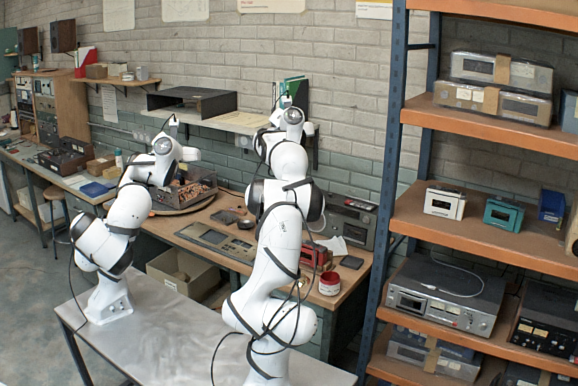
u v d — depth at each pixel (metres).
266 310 1.046
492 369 1.602
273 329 1.027
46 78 3.016
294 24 1.971
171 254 2.753
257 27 2.100
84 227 1.117
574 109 1.094
